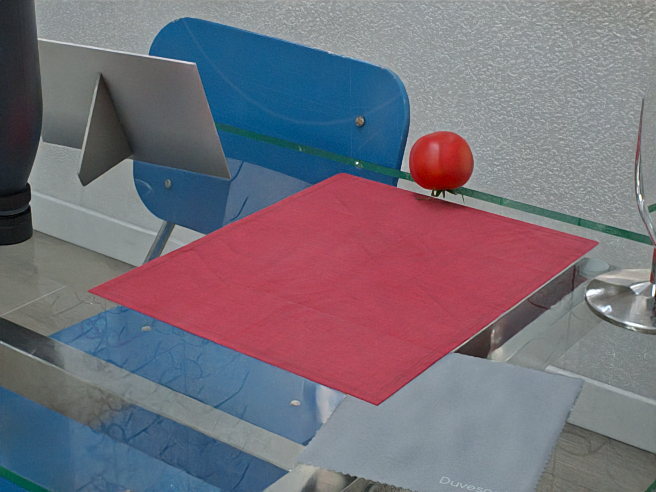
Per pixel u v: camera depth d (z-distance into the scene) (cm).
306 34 232.2
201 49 150.3
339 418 84.2
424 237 112.1
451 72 215.9
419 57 218.9
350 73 135.9
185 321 96.7
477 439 82.1
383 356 92.0
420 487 77.1
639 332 96.2
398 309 99.1
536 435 82.7
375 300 100.5
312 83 140.0
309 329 95.8
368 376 89.3
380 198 120.7
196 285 102.5
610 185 204.6
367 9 222.2
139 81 119.6
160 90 119.2
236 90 147.6
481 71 212.2
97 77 121.2
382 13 220.5
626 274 103.5
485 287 103.0
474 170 219.6
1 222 108.3
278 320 97.0
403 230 113.5
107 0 260.8
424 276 104.7
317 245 110.2
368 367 90.4
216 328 95.7
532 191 213.9
